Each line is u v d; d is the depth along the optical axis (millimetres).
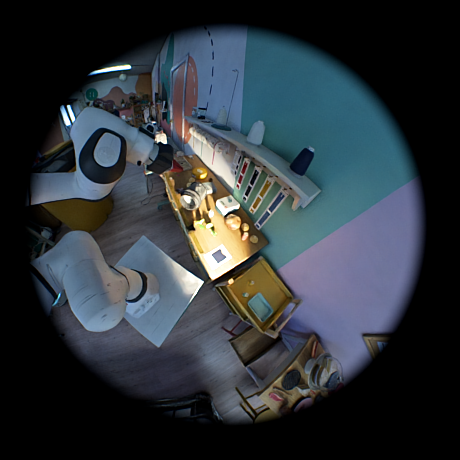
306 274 517
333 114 183
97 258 150
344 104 138
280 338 655
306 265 506
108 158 117
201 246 586
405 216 103
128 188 1799
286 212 527
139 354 590
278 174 326
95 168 103
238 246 632
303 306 580
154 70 1518
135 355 567
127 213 1507
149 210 1638
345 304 319
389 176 123
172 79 934
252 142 409
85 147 82
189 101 840
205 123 581
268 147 462
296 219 489
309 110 237
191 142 1183
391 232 149
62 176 90
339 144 220
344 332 305
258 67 246
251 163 597
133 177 2001
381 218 175
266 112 372
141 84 2366
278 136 394
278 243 645
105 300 108
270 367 726
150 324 320
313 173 345
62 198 99
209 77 477
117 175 145
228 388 539
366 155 163
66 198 108
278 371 381
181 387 473
